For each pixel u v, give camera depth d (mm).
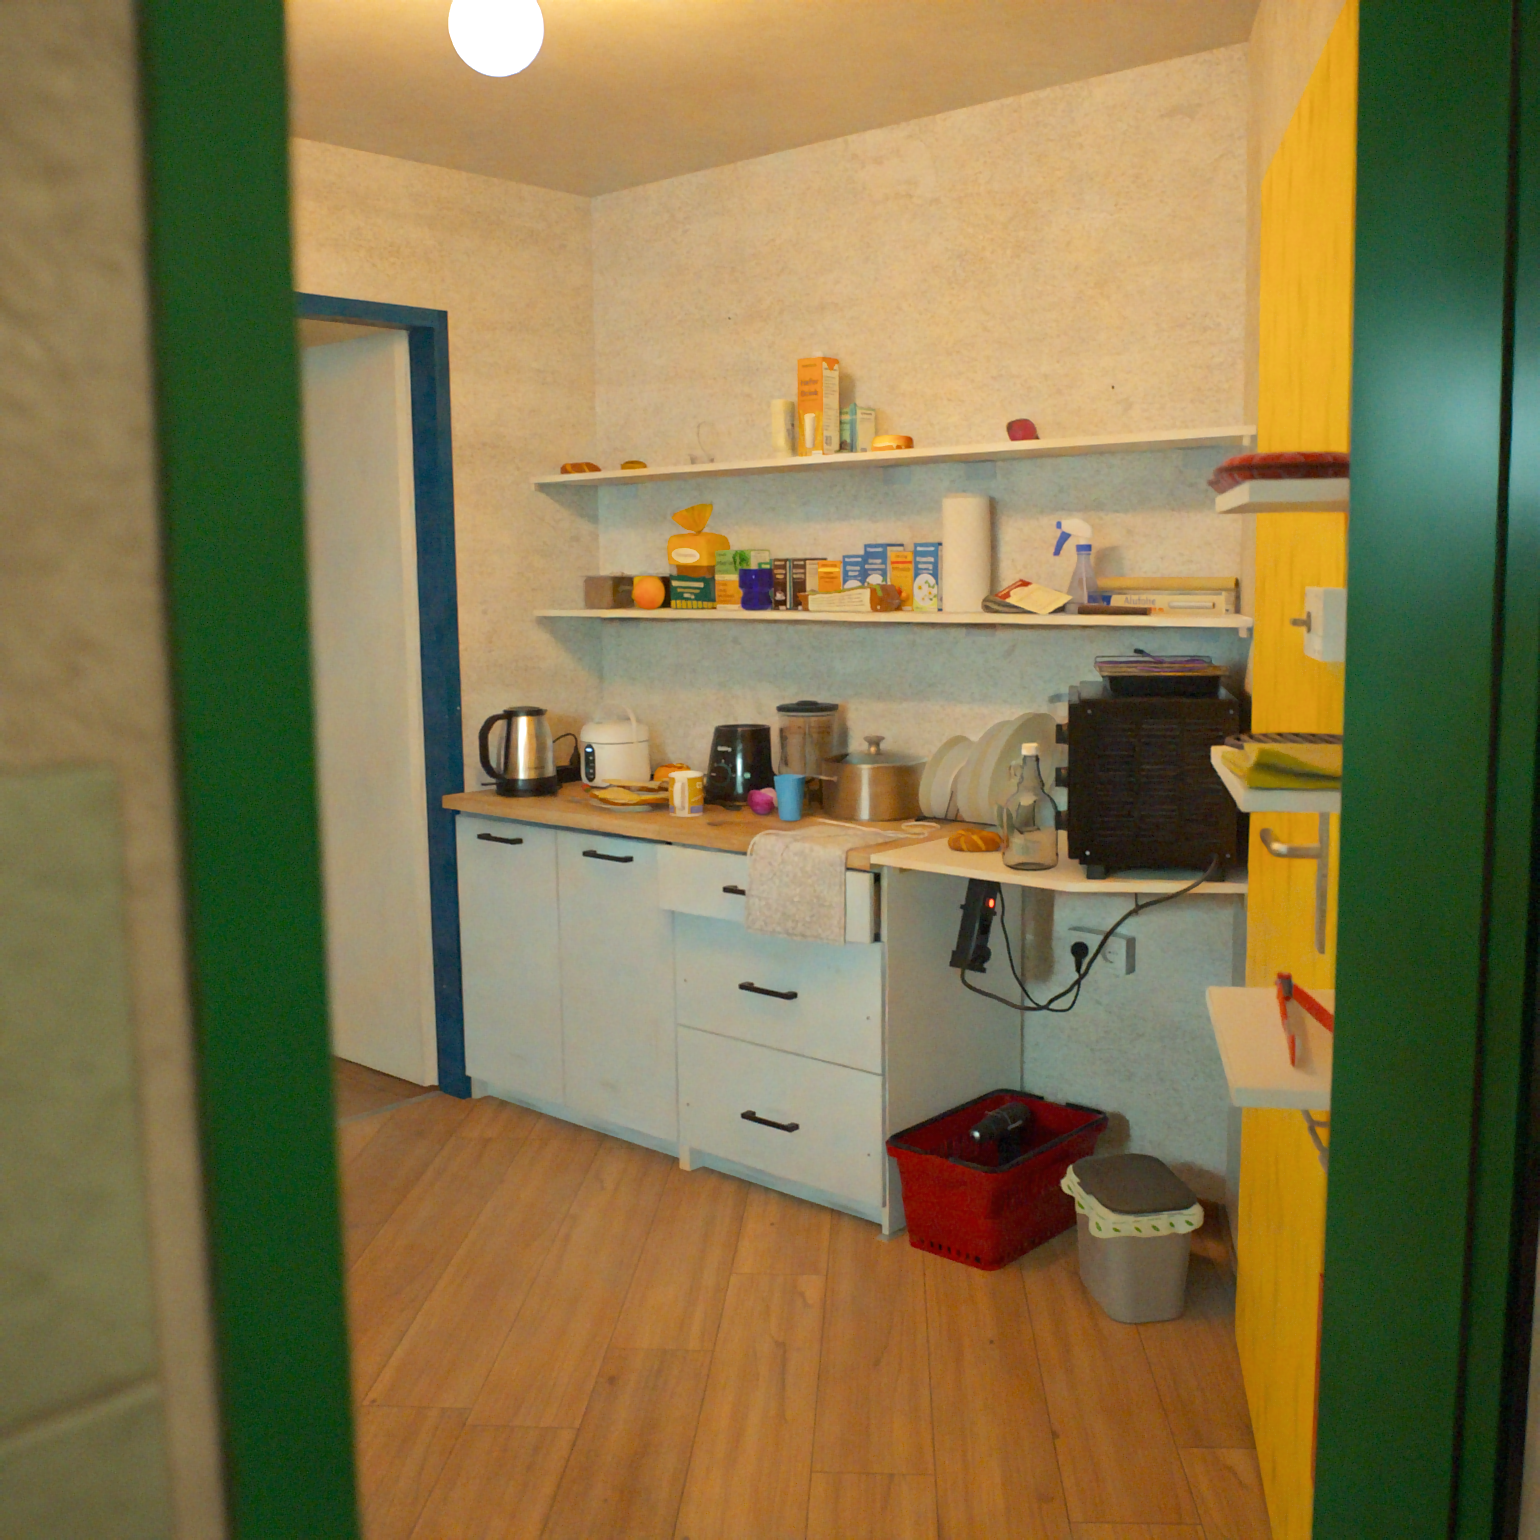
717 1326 2970
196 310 367
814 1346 2888
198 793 377
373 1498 2419
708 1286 3138
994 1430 2593
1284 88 2530
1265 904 2520
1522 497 1114
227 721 381
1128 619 3140
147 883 378
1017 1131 3488
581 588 4459
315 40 3025
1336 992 1233
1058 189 3420
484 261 4131
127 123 360
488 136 3734
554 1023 3993
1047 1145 3238
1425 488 1149
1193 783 2867
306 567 395
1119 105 3305
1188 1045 3423
